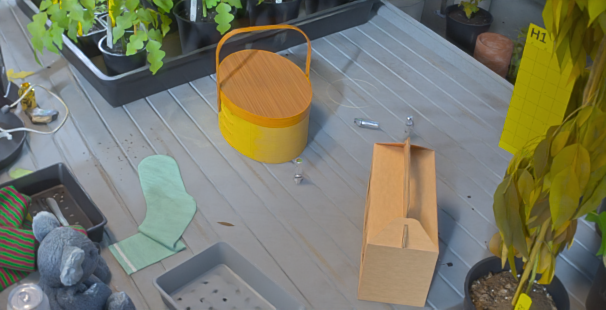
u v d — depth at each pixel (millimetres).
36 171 1409
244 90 1569
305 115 1536
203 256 1267
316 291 1274
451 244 1391
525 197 842
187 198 1452
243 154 1583
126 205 1426
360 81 1868
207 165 1547
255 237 1382
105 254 1312
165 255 1319
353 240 1386
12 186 1317
